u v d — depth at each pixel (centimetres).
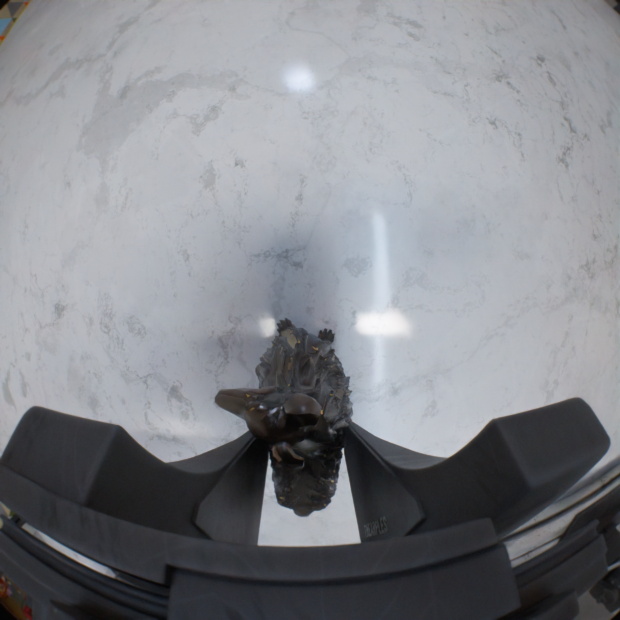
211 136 15.2
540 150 14.9
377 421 17.6
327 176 15.6
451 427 17.7
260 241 16.1
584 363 17.1
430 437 17.8
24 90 13.5
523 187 15.4
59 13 11.4
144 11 13.0
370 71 14.5
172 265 16.3
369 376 17.1
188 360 17.1
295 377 9.5
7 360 17.5
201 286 16.5
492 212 15.7
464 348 16.9
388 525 6.1
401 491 5.5
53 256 16.2
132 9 12.9
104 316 16.8
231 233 16.0
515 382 17.2
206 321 16.8
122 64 14.0
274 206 15.8
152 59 14.1
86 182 15.5
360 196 15.7
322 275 16.3
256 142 15.3
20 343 17.2
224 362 17.1
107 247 16.1
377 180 15.6
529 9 12.1
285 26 13.9
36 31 11.5
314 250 16.2
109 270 16.3
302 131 15.2
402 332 16.8
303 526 19.0
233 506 6.7
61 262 16.3
